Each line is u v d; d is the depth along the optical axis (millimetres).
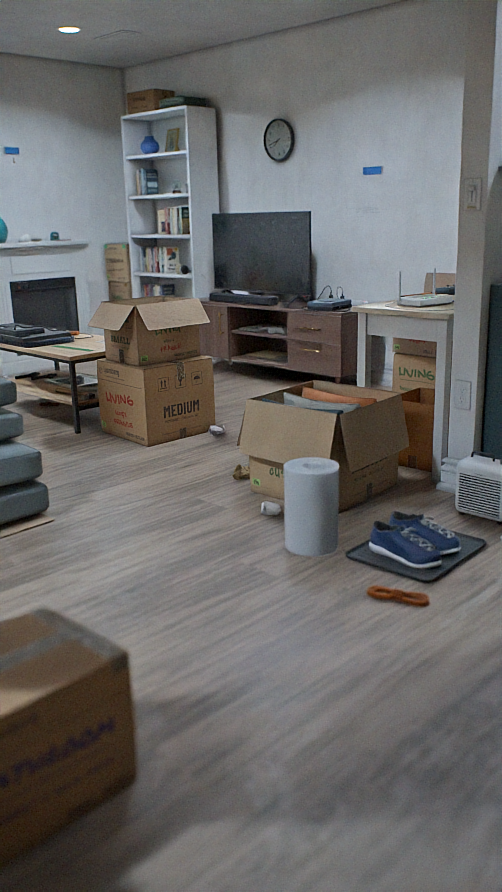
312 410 3086
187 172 6332
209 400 4330
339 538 2905
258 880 1423
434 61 4699
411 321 3395
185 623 2327
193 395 4245
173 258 6472
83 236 6691
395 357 4882
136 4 4679
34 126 6207
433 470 3466
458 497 3077
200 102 5936
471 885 1402
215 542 2897
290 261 5482
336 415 3014
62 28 5207
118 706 1598
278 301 5705
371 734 1813
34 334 4665
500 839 1503
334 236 5491
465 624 2283
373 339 5255
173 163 6425
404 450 3679
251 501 3301
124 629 2301
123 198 6904
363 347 3592
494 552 2756
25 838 1485
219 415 4729
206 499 3337
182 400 4201
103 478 3638
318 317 5103
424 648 2163
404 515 2866
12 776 1439
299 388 3562
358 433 3102
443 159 4793
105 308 4135
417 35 4740
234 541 2902
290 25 5296
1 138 6037
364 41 5001
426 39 4705
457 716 1870
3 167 6089
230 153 6014
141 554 2809
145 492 3440
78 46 5785
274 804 1605
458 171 4741
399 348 4847
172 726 1859
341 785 1654
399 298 3506
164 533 2990
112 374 4221
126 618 2364
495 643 2179
